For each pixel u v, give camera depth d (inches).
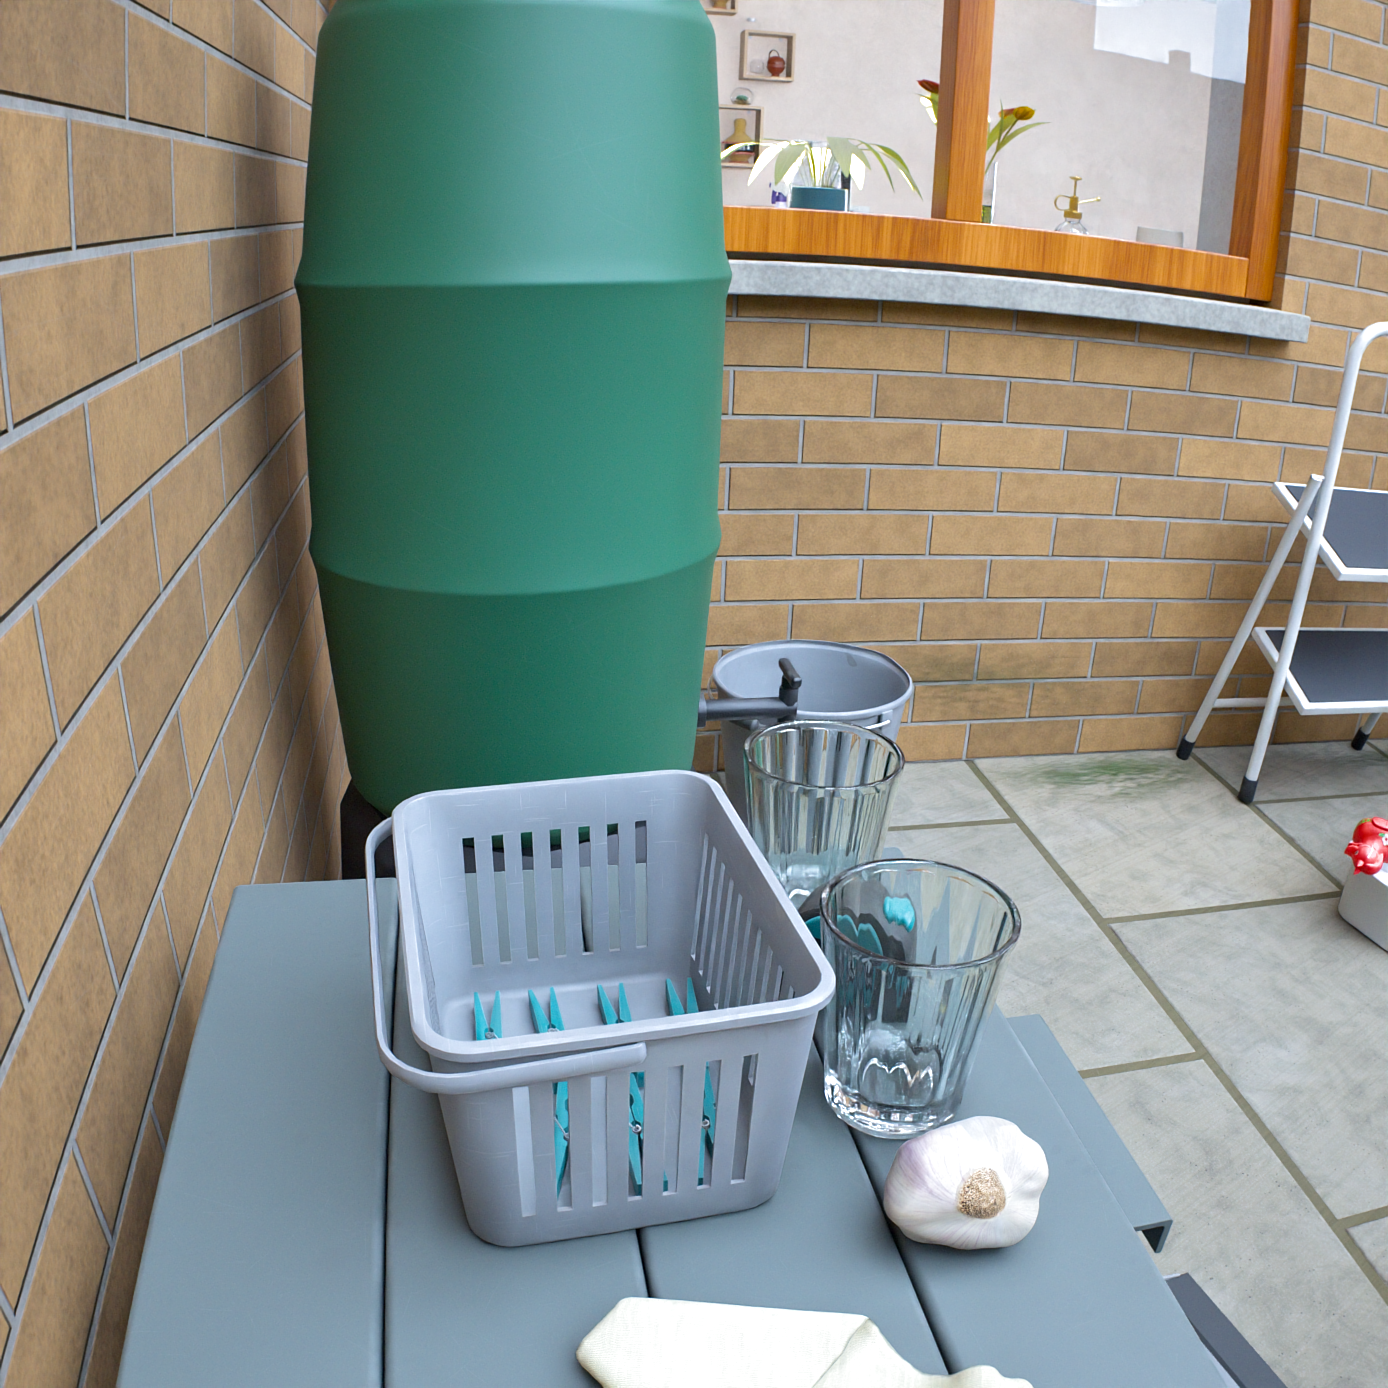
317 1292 17.41
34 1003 18.56
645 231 35.94
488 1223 18.20
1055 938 64.07
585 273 35.18
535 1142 17.38
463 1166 17.64
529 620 39.86
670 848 24.31
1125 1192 20.49
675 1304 16.79
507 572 38.89
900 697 66.25
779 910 19.64
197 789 31.74
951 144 65.58
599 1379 15.95
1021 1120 21.78
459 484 37.55
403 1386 15.98
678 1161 18.44
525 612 39.62
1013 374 71.72
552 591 39.37
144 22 23.48
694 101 36.04
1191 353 73.00
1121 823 76.25
